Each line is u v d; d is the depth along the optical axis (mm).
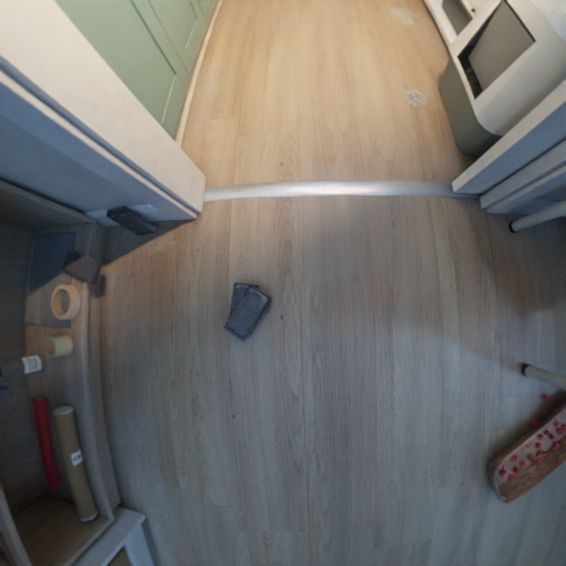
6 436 335
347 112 673
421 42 745
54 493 382
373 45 734
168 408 528
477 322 570
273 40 737
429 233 610
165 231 608
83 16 219
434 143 658
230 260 595
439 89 691
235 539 459
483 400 534
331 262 595
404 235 608
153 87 440
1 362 382
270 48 728
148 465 495
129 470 488
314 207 619
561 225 620
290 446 517
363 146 652
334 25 755
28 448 385
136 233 586
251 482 496
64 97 194
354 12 775
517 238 610
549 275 591
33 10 118
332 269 592
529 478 458
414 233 609
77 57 196
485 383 542
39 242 512
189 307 574
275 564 443
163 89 478
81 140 246
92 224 526
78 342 470
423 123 670
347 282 587
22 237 481
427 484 494
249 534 464
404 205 622
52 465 384
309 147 650
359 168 640
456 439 516
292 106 676
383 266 594
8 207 353
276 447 516
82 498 356
